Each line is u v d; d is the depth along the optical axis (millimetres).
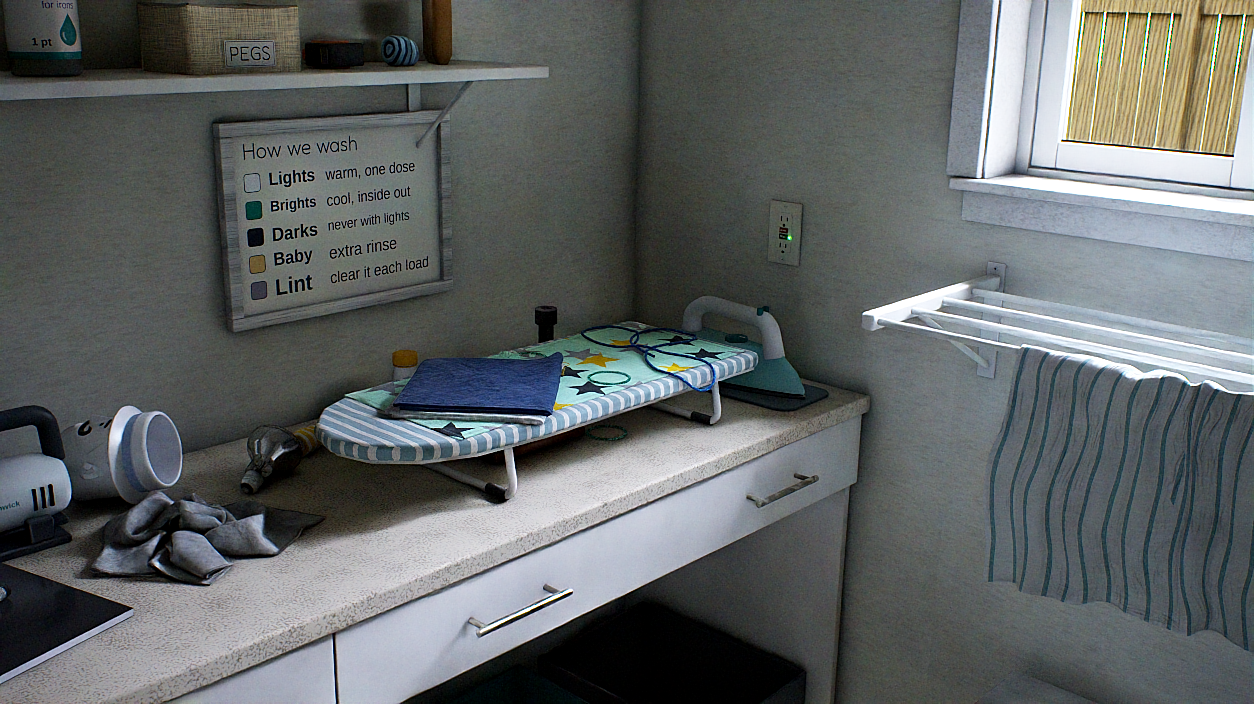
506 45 2125
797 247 2196
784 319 2252
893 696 2241
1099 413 1474
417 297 2090
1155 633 1875
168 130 1707
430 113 2008
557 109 2244
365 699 1424
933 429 2078
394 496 1667
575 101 2273
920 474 2112
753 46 2187
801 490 2044
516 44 2141
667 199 2395
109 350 1707
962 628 2112
